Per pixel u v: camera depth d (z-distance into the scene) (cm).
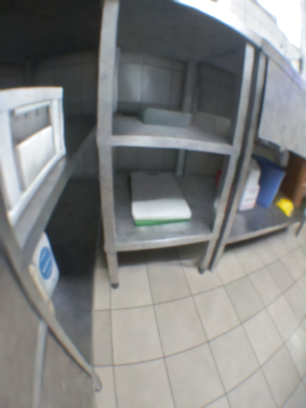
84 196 85.1
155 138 44.3
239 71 42.4
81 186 93.1
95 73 77.7
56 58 65.9
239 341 51.0
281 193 126.2
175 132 53.4
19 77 56.8
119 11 32.4
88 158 98.5
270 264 84.7
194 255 88.9
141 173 98.2
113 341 49.6
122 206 75.0
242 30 31.6
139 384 39.2
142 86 88.3
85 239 61.2
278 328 51.9
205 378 41.2
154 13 33.8
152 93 91.6
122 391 36.4
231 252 92.5
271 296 66.6
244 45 37.2
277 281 73.9
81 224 67.5
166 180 94.5
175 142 46.2
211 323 58.5
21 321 9.0
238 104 45.8
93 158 99.5
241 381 38.1
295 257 88.9
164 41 57.0
